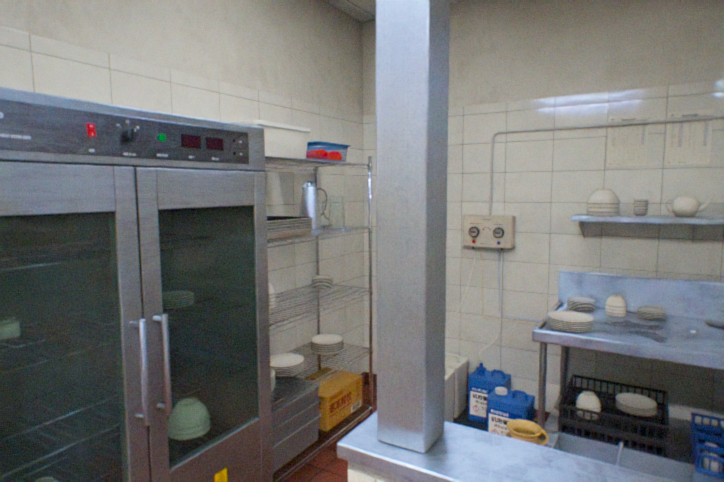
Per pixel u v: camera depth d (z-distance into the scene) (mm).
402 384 718
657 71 2872
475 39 3388
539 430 1327
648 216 2779
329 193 3553
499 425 3002
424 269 683
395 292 710
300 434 2700
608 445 1274
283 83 3069
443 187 722
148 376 1568
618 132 2997
